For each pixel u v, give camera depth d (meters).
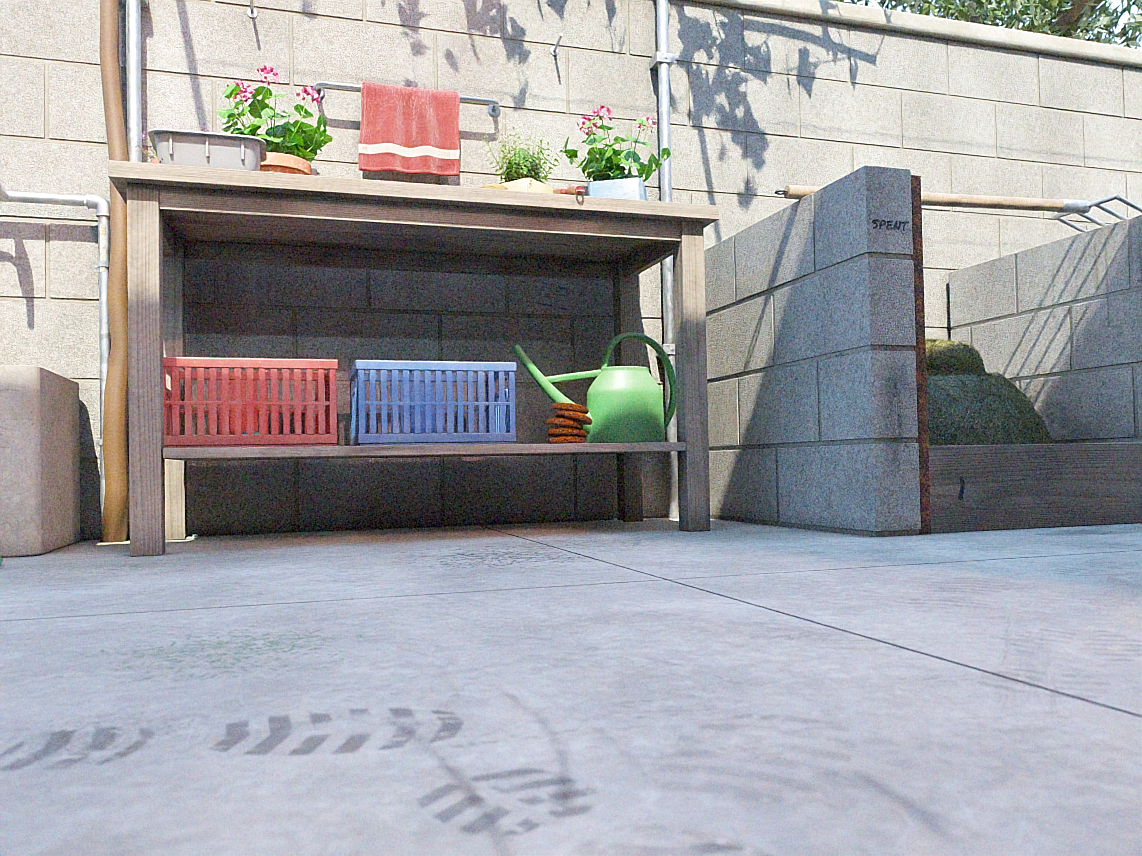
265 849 0.401
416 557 1.700
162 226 2.054
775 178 2.940
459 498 2.597
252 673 0.752
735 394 2.535
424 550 1.841
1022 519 2.085
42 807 0.458
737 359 2.521
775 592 1.156
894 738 0.543
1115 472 2.173
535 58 2.703
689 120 2.855
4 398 1.870
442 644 0.859
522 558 1.643
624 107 2.786
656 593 1.168
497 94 2.665
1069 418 2.636
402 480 2.549
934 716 0.588
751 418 2.448
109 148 2.278
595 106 2.757
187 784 0.487
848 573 1.334
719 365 2.626
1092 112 3.352
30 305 2.281
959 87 3.173
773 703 0.627
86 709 0.647
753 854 0.387
